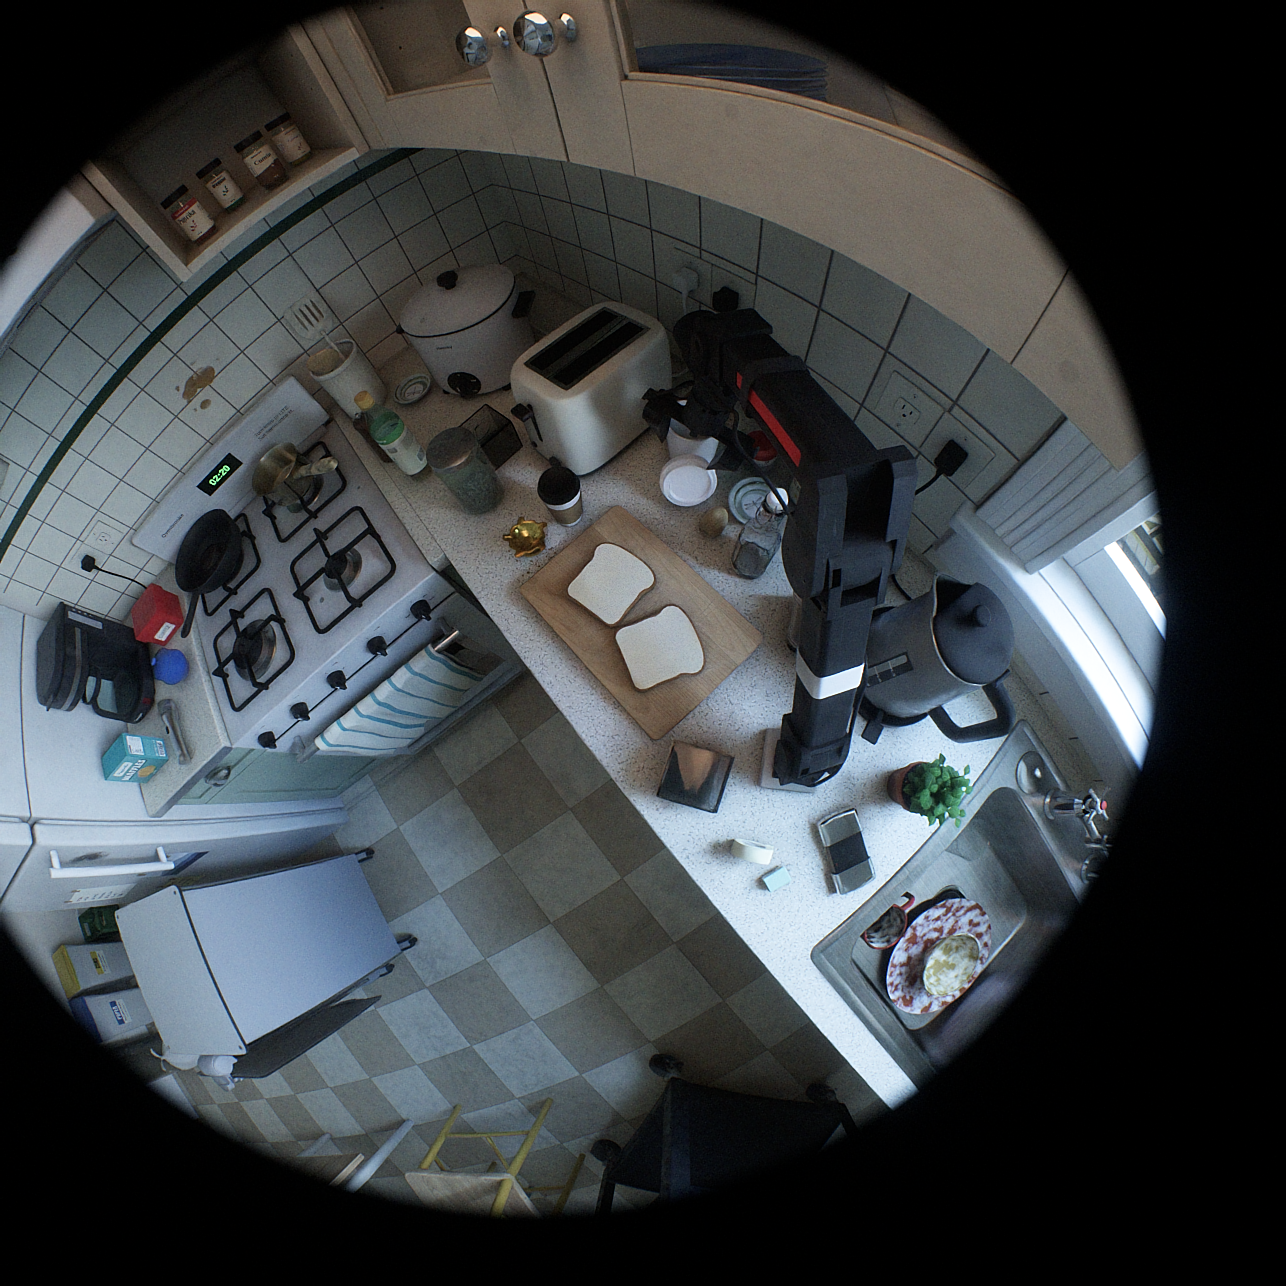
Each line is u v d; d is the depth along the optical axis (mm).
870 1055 343
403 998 1300
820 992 416
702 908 1211
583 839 1387
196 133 384
